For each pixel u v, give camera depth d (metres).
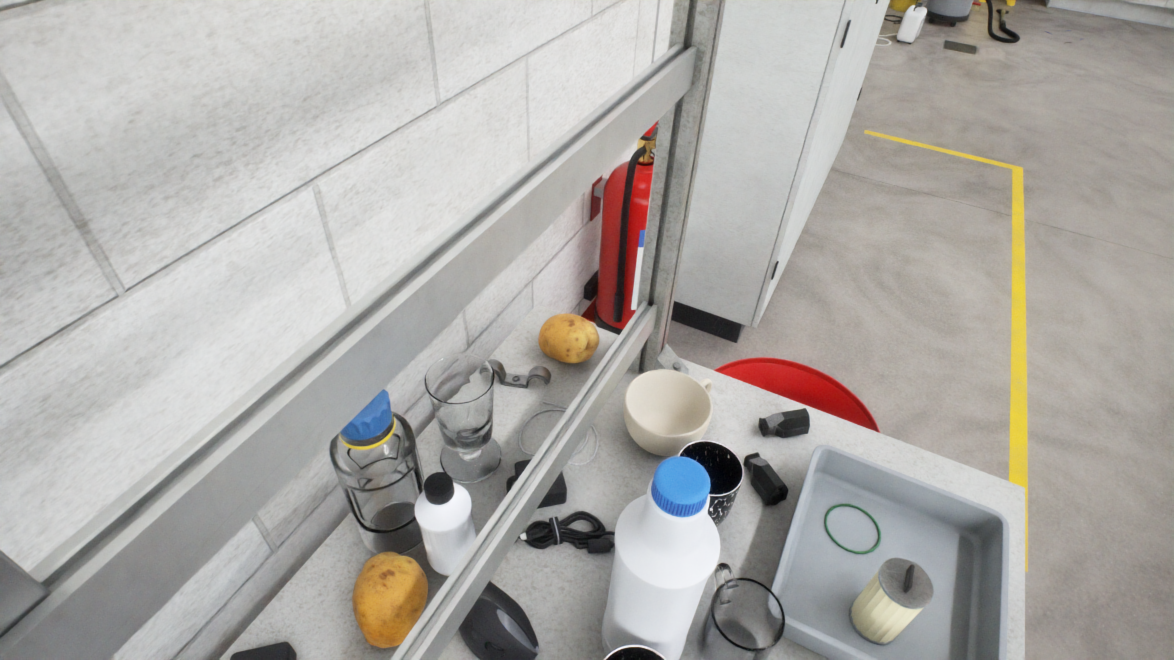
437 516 0.608
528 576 0.686
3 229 0.392
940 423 1.958
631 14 1.137
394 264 0.768
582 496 0.762
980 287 2.476
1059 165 3.275
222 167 0.517
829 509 0.750
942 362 2.158
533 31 0.867
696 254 2.041
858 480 0.767
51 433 0.463
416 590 0.615
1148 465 1.857
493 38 0.790
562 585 0.680
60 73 0.391
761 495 0.760
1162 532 1.691
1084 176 3.195
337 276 0.685
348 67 0.599
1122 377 2.129
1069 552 1.642
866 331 2.264
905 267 2.559
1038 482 1.803
